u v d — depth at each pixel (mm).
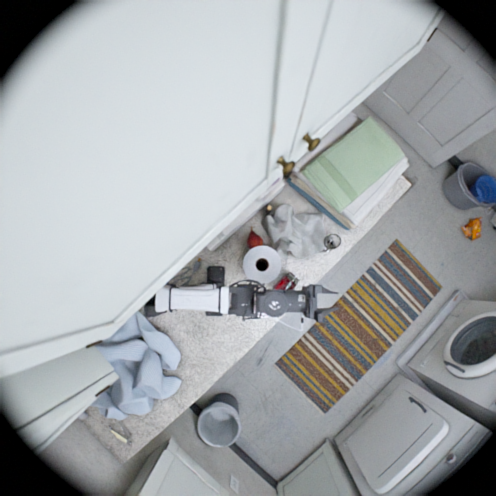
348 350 1901
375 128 941
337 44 281
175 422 1519
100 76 128
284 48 218
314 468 1615
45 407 347
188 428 1568
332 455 1591
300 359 1896
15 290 202
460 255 1986
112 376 540
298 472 1681
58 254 217
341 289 1962
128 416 1002
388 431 1401
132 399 899
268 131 363
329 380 1875
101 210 220
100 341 499
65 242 213
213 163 314
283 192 1114
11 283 192
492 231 2009
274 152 428
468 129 1565
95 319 418
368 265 1982
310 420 1844
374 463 1277
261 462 1806
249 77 230
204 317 1052
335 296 1955
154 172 238
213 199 409
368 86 558
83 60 114
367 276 1967
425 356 1753
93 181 186
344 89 464
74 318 347
